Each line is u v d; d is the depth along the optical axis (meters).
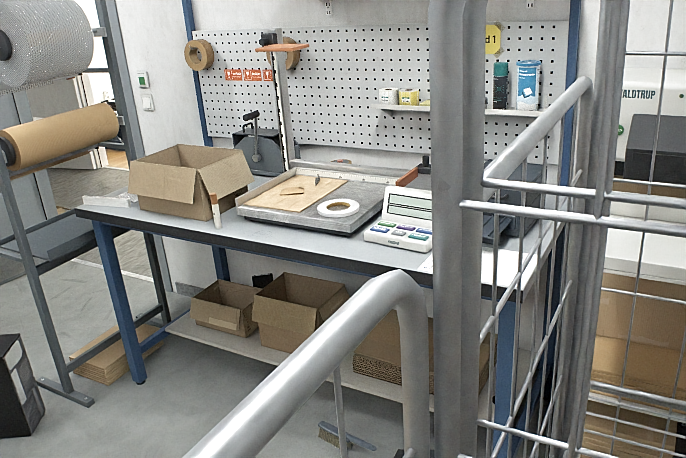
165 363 2.924
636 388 1.945
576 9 1.921
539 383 2.303
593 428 2.081
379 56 2.337
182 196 2.115
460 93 0.368
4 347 2.385
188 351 3.008
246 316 2.677
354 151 2.597
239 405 0.271
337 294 2.528
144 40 2.964
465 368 0.493
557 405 1.253
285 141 2.382
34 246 2.539
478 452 2.238
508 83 2.128
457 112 0.371
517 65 2.004
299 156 2.608
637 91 1.651
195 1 2.717
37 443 2.445
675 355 2.022
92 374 2.815
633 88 1.654
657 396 1.138
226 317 2.698
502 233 1.862
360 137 2.518
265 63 2.616
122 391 2.739
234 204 2.277
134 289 3.675
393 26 2.261
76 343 3.146
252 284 3.237
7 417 2.436
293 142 2.416
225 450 0.245
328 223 1.928
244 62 2.670
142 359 2.754
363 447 2.309
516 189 0.422
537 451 1.069
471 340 0.482
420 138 2.382
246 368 2.841
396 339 2.438
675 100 1.612
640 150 1.596
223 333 2.768
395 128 2.421
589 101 0.996
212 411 2.569
